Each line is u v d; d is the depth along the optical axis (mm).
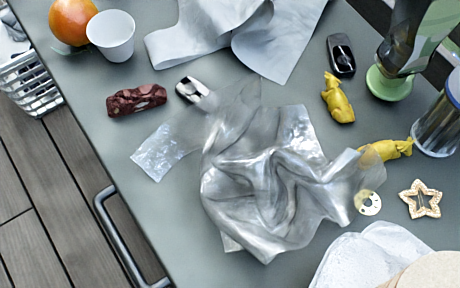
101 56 704
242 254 568
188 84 662
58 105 1306
